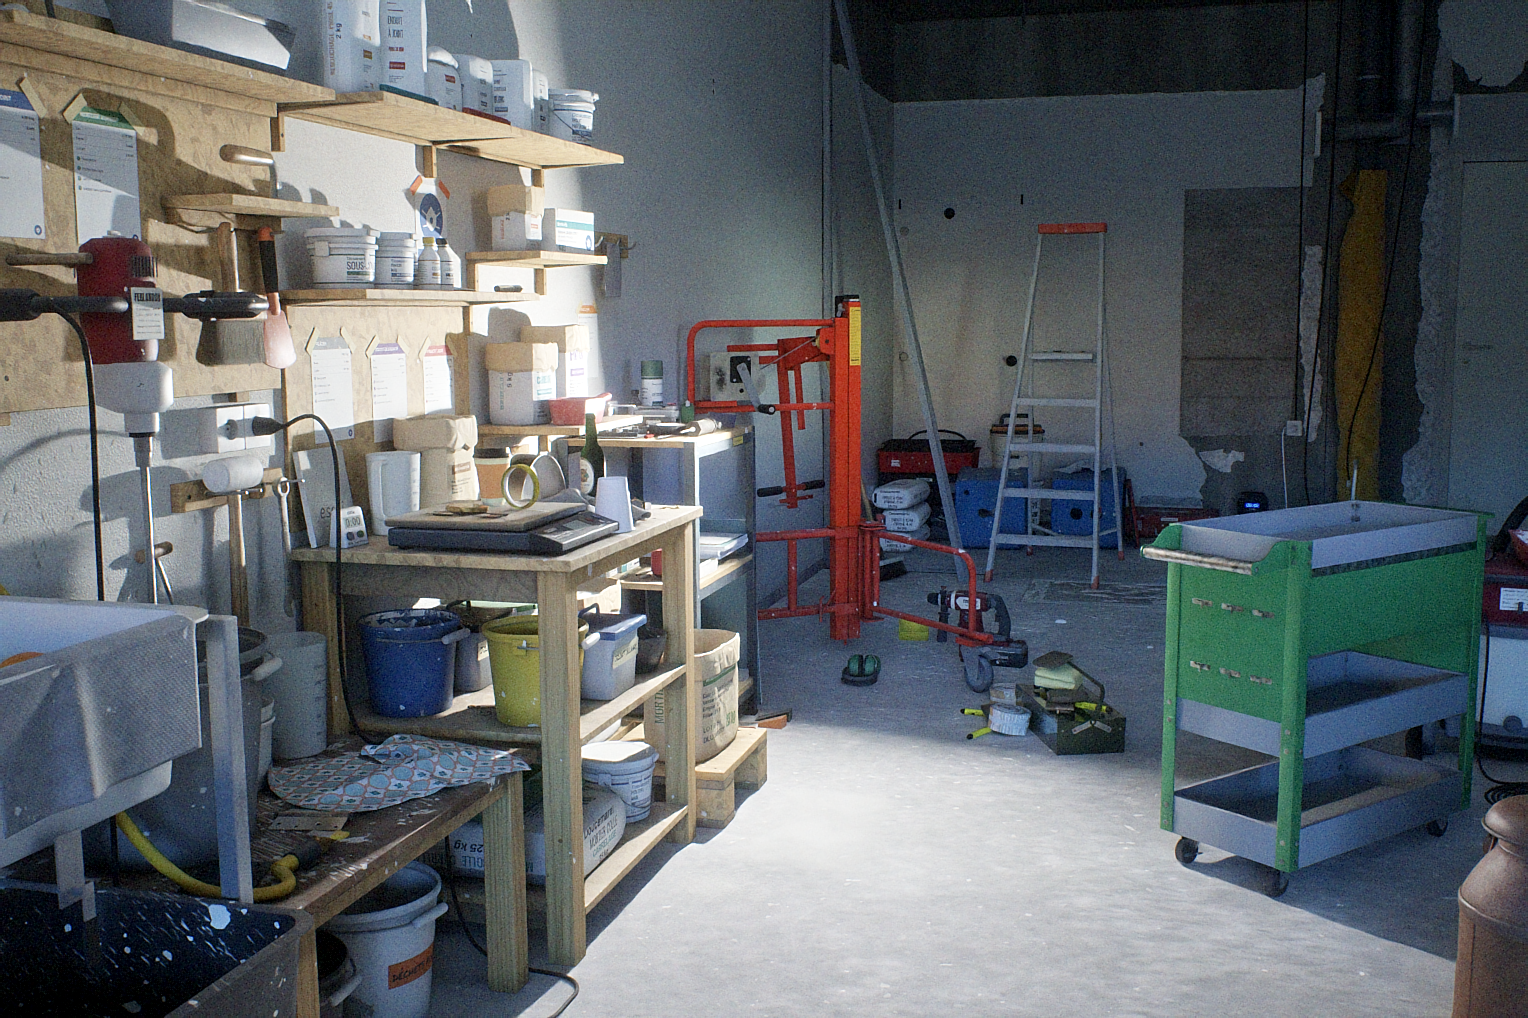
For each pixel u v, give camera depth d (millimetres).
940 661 5430
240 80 2495
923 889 3282
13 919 1947
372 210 3208
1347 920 3086
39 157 2210
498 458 3047
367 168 3182
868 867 3416
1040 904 3192
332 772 2645
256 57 2524
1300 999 2733
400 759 2719
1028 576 7159
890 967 2890
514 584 2846
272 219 2756
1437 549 3367
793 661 5446
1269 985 2792
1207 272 8525
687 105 5211
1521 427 8191
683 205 5201
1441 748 4293
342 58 2807
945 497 7013
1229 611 3236
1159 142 8505
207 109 2594
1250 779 3607
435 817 2415
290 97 2698
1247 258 8459
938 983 2818
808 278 6963
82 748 1639
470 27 3619
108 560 2438
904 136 8879
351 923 2522
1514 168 8038
